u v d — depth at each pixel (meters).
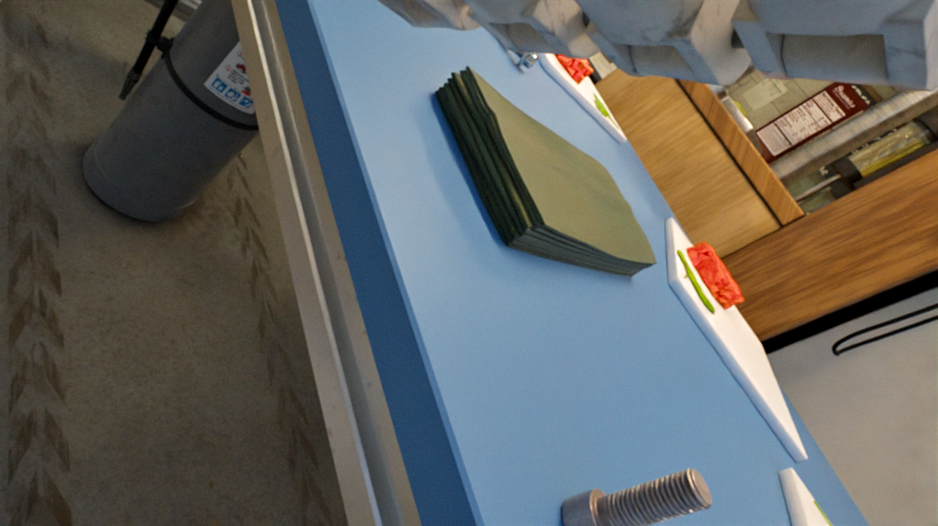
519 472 0.166
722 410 0.415
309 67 0.228
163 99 0.862
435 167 0.243
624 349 0.311
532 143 0.312
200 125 0.881
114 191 0.970
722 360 0.527
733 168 0.955
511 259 0.253
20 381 0.750
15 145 0.926
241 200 1.271
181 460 0.853
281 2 0.252
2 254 0.819
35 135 0.963
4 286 0.798
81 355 0.825
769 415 0.525
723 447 0.360
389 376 0.170
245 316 1.100
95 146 0.976
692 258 0.649
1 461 0.691
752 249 0.911
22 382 0.751
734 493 0.324
